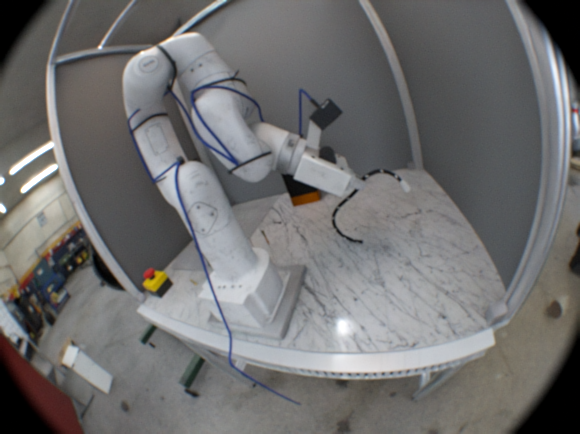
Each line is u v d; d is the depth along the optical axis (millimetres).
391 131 642
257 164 300
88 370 665
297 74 638
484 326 142
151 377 967
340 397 675
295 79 651
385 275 327
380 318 257
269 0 476
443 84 269
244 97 280
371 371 191
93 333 1532
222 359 1092
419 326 213
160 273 527
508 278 151
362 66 552
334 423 544
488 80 119
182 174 249
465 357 135
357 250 418
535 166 79
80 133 380
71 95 303
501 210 182
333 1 426
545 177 54
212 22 571
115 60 447
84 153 406
